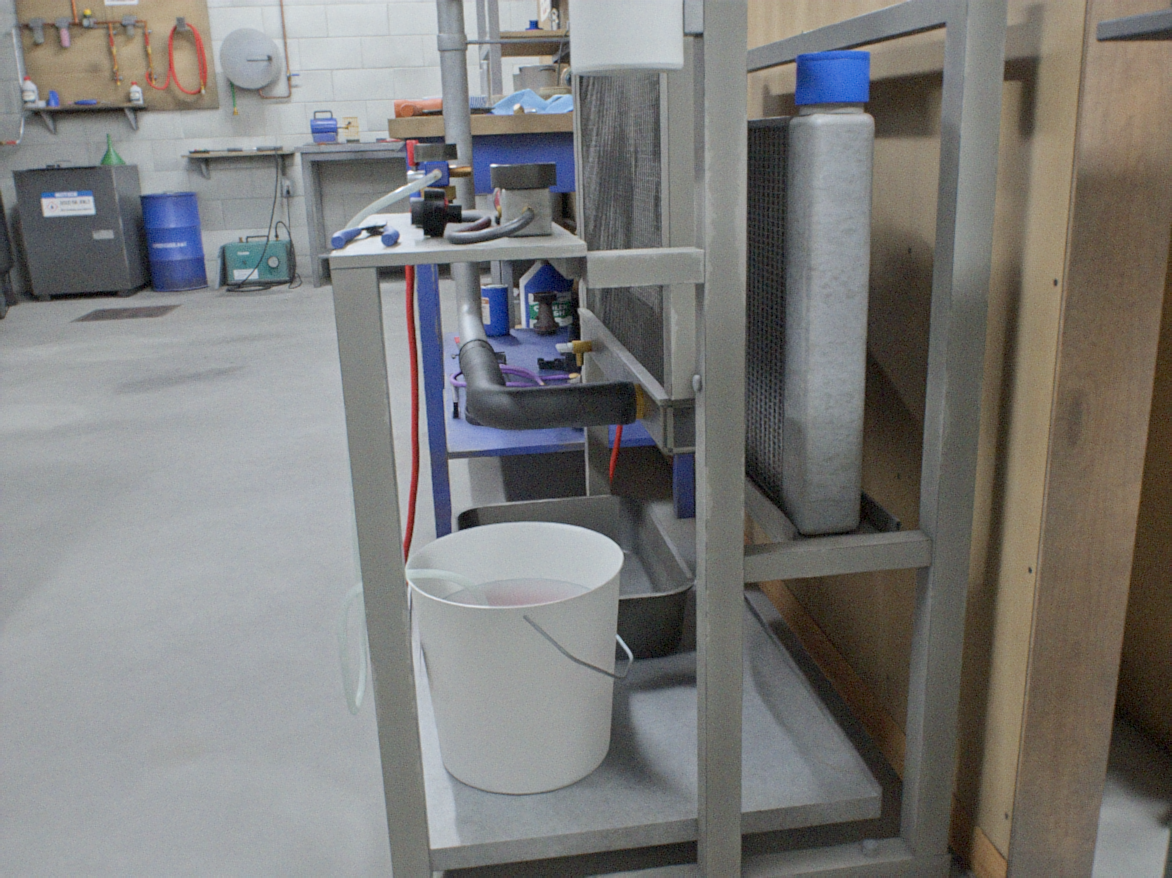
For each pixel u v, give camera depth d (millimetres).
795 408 1135
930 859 1189
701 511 1050
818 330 1088
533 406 1226
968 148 970
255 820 1361
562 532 1370
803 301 1087
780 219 1159
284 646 1842
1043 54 958
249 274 6734
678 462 2352
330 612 1972
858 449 1132
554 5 4374
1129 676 1461
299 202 7117
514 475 2749
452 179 1765
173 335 5105
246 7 6746
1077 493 1011
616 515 1926
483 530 1374
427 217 1043
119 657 1821
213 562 2234
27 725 1609
